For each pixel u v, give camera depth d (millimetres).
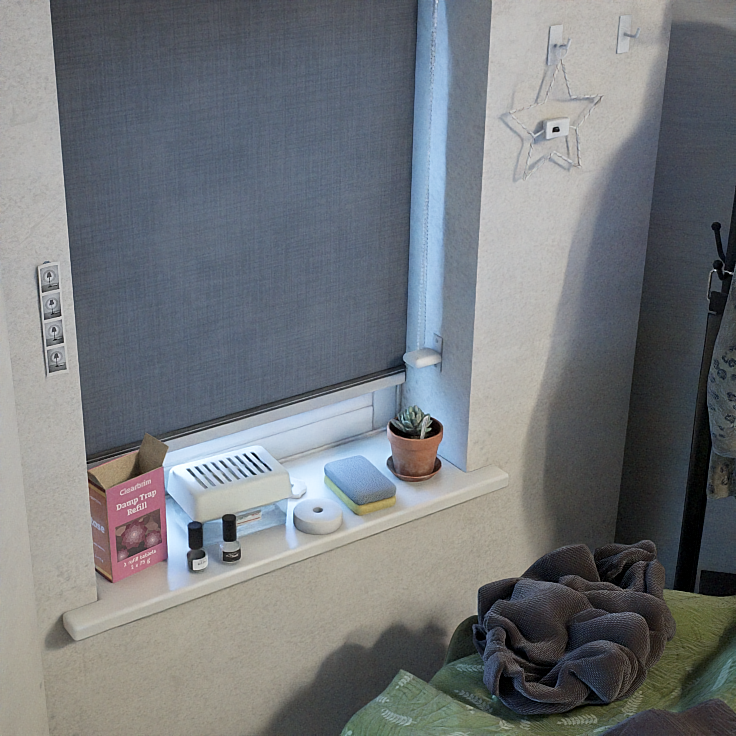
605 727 1561
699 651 1824
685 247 2270
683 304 2311
